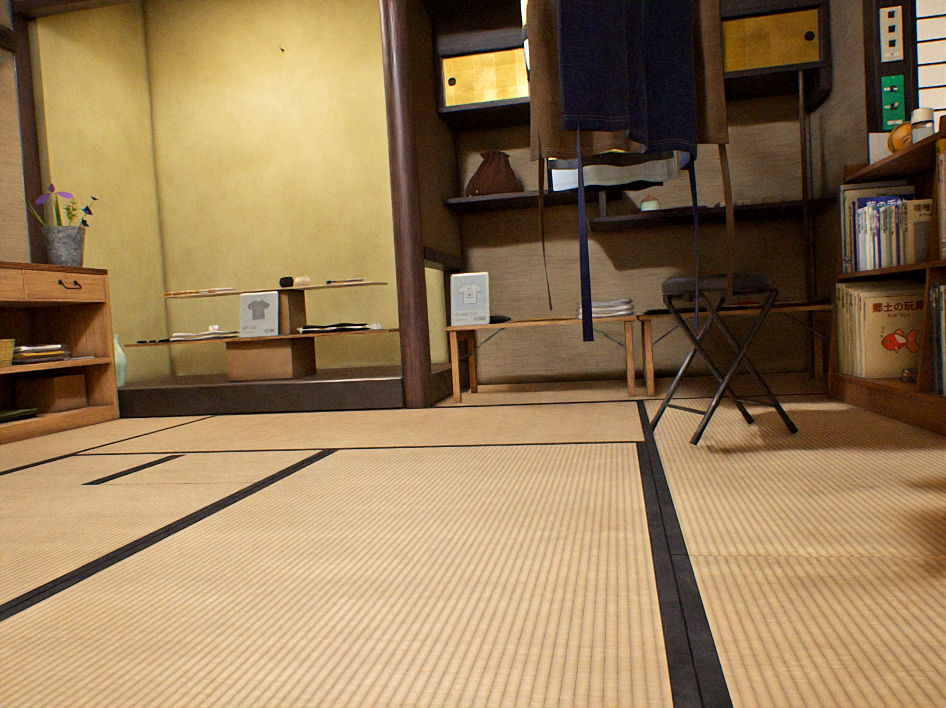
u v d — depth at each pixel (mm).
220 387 3349
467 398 3428
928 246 1988
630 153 2224
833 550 1084
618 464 1773
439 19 3614
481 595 991
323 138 4188
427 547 1214
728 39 3372
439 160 3647
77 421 3171
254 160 4281
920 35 2740
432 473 1798
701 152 3780
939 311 1924
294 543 1282
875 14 2716
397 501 1538
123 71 4158
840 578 975
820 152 3509
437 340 4122
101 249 3907
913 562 1017
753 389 3113
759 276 1933
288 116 4223
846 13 3035
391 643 859
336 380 3237
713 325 3818
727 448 1888
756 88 3533
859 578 971
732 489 1472
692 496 1436
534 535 1245
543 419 2601
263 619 953
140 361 4179
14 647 912
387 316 4173
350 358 4232
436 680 765
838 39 3155
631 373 3096
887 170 2442
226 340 3543
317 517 1448
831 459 1689
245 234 4319
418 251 3137
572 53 1022
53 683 809
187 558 1233
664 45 1227
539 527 1290
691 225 3811
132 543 1340
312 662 823
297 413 3235
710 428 2206
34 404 3221
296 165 4230
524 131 3956
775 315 3754
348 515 1449
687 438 2063
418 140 3262
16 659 877
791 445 1877
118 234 4047
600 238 3908
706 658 775
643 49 1212
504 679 758
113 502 1689
